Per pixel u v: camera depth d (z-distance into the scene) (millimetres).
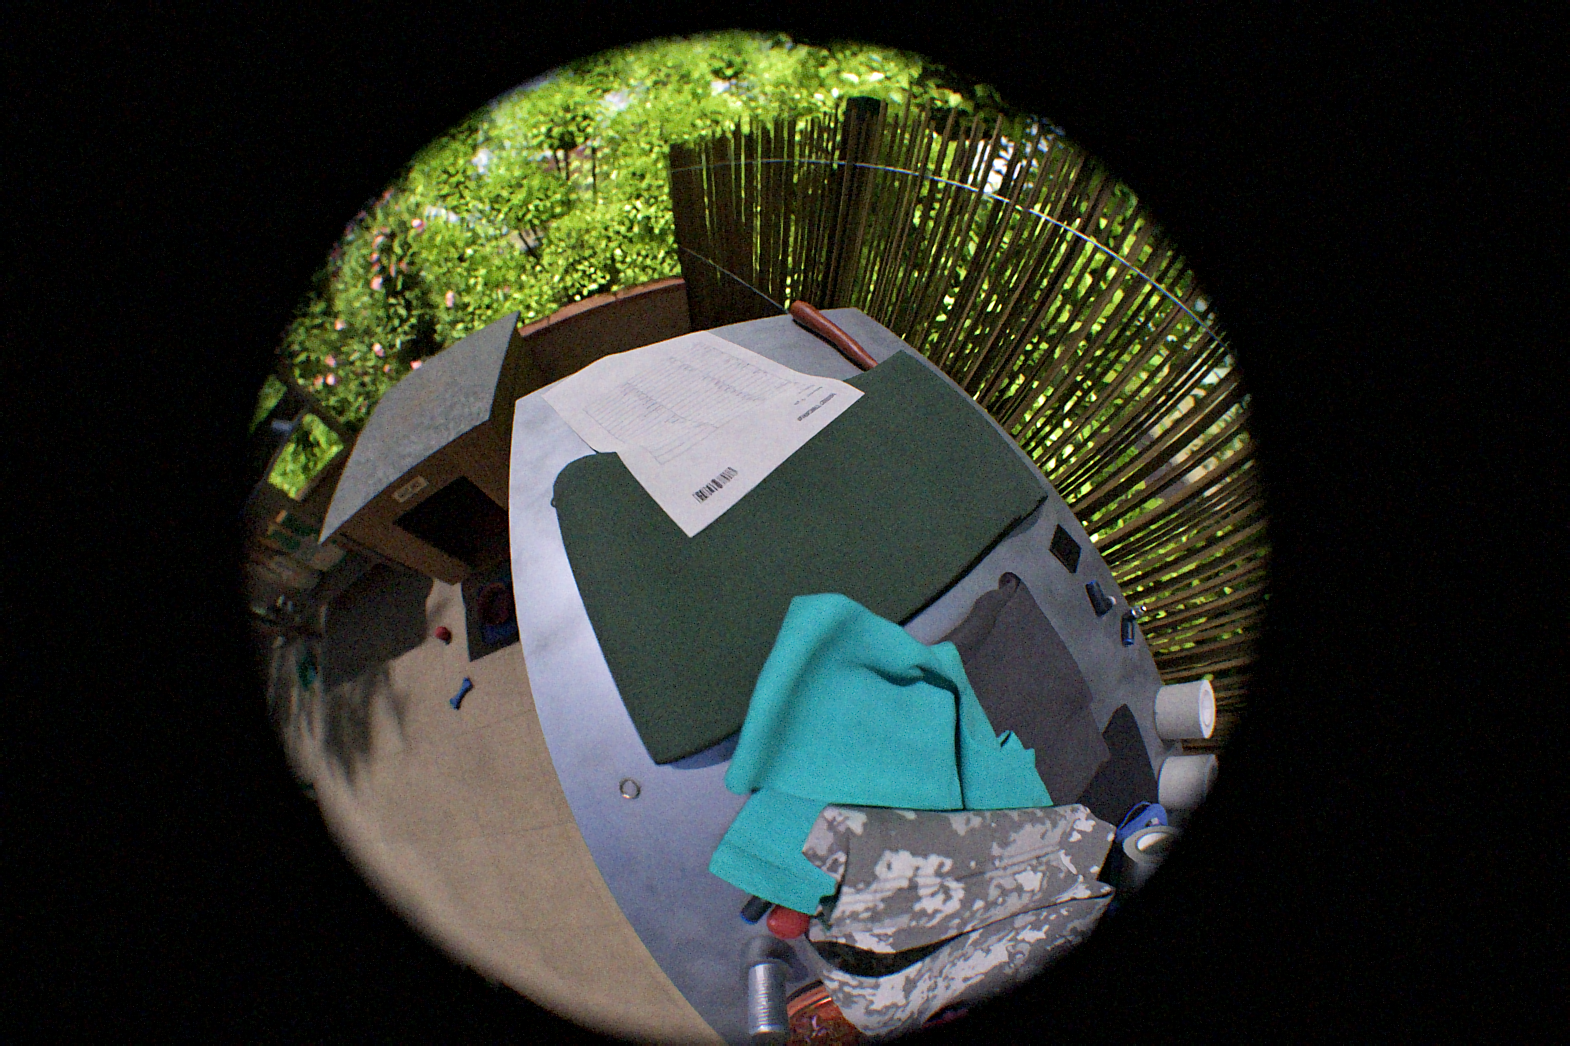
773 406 242
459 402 554
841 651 150
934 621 182
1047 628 162
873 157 218
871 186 255
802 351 312
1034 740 134
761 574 185
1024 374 429
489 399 543
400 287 643
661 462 211
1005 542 208
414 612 905
